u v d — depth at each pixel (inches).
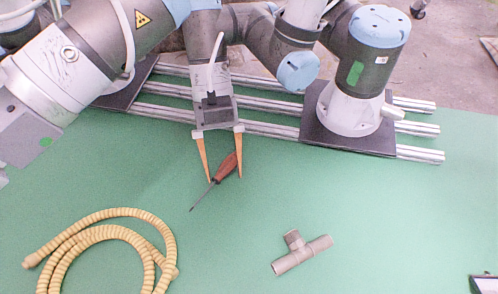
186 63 85.40
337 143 24.44
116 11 9.85
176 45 87.11
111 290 19.09
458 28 96.70
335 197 22.93
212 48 19.28
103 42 10.17
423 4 95.16
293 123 26.94
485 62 87.52
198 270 19.83
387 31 19.01
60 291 19.01
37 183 23.23
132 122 26.73
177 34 85.11
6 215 21.75
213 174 23.90
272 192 23.09
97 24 10.03
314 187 23.38
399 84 81.87
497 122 27.36
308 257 19.77
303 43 17.61
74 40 9.94
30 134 10.12
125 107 26.28
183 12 11.32
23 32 19.40
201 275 19.66
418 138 26.20
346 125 24.07
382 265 20.19
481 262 20.40
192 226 21.49
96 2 10.10
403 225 21.77
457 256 20.59
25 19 19.13
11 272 19.60
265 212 22.17
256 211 22.20
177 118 26.62
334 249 20.73
